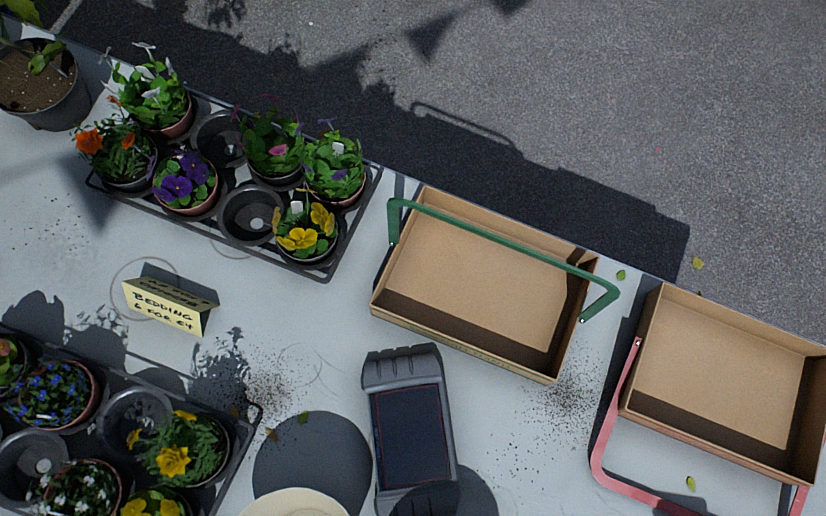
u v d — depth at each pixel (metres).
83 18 1.971
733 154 2.091
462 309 1.122
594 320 1.149
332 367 1.073
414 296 1.120
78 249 1.083
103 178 1.049
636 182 2.019
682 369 1.135
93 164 0.986
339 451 1.035
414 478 1.002
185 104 1.104
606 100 2.097
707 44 2.210
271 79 1.982
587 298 1.160
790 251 2.009
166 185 0.995
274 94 1.968
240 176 1.154
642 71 2.147
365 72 2.026
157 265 1.090
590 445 1.083
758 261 1.986
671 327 1.156
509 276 1.150
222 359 1.056
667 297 1.158
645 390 1.117
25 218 1.088
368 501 1.018
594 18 2.189
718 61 2.194
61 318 1.047
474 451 1.058
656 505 1.055
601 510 1.054
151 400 1.021
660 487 1.075
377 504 0.983
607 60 2.144
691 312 1.169
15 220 1.085
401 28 2.090
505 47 2.113
